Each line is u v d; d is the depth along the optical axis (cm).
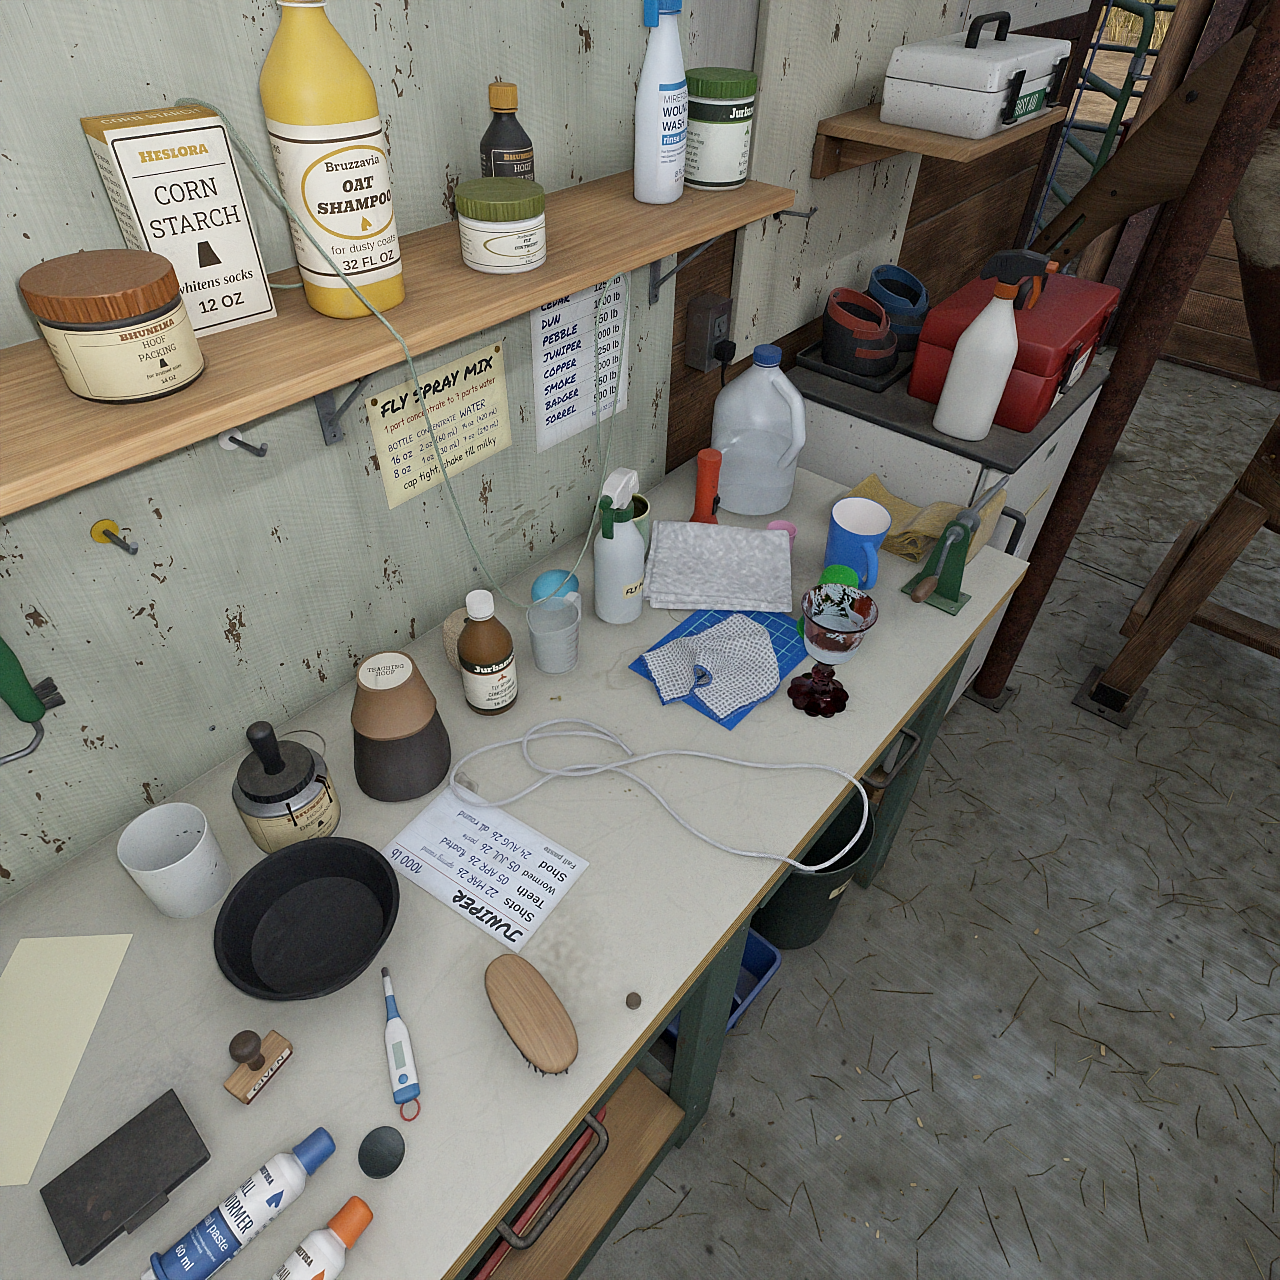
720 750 106.5
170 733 95.4
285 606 99.6
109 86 64.6
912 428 147.7
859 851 170.1
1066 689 242.3
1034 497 166.6
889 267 171.6
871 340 157.5
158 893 84.4
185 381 62.0
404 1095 75.1
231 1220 65.9
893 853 200.4
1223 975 180.4
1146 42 347.4
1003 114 130.0
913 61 130.3
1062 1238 145.1
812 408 158.7
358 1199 67.9
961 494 147.7
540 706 111.4
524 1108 75.6
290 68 60.9
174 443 59.3
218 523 88.1
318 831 93.4
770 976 164.7
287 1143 73.2
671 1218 145.7
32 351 66.5
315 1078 77.0
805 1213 146.7
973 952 182.6
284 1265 64.4
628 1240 143.2
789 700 113.2
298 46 60.7
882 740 108.4
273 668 102.5
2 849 86.3
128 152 59.8
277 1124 74.2
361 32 76.9
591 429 129.3
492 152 85.3
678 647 116.0
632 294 122.3
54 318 56.1
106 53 63.6
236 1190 68.0
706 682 111.3
